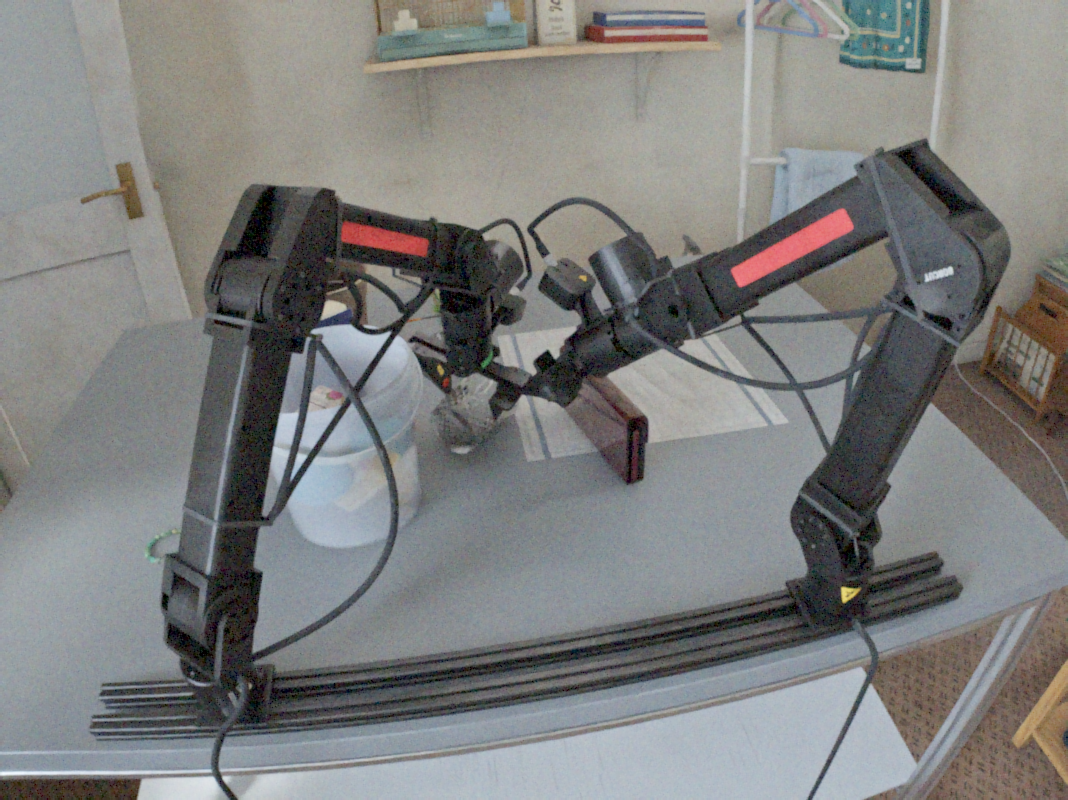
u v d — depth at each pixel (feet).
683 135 6.360
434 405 3.397
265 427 1.746
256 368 1.678
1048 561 2.212
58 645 2.151
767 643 2.021
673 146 6.403
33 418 6.025
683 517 2.624
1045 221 7.549
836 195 1.514
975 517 2.465
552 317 4.147
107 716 1.841
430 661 2.054
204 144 5.634
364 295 3.568
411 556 2.530
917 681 4.606
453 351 2.680
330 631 2.237
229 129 5.615
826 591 1.993
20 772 1.877
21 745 1.785
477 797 3.478
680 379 3.468
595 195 6.539
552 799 3.448
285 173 5.919
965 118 6.663
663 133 6.321
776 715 3.772
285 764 1.989
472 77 5.780
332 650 2.168
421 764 3.663
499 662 2.044
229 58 5.299
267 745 1.860
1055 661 4.497
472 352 2.669
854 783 3.319
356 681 1.997
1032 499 6.111
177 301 5.805
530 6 5.532
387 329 2.342
